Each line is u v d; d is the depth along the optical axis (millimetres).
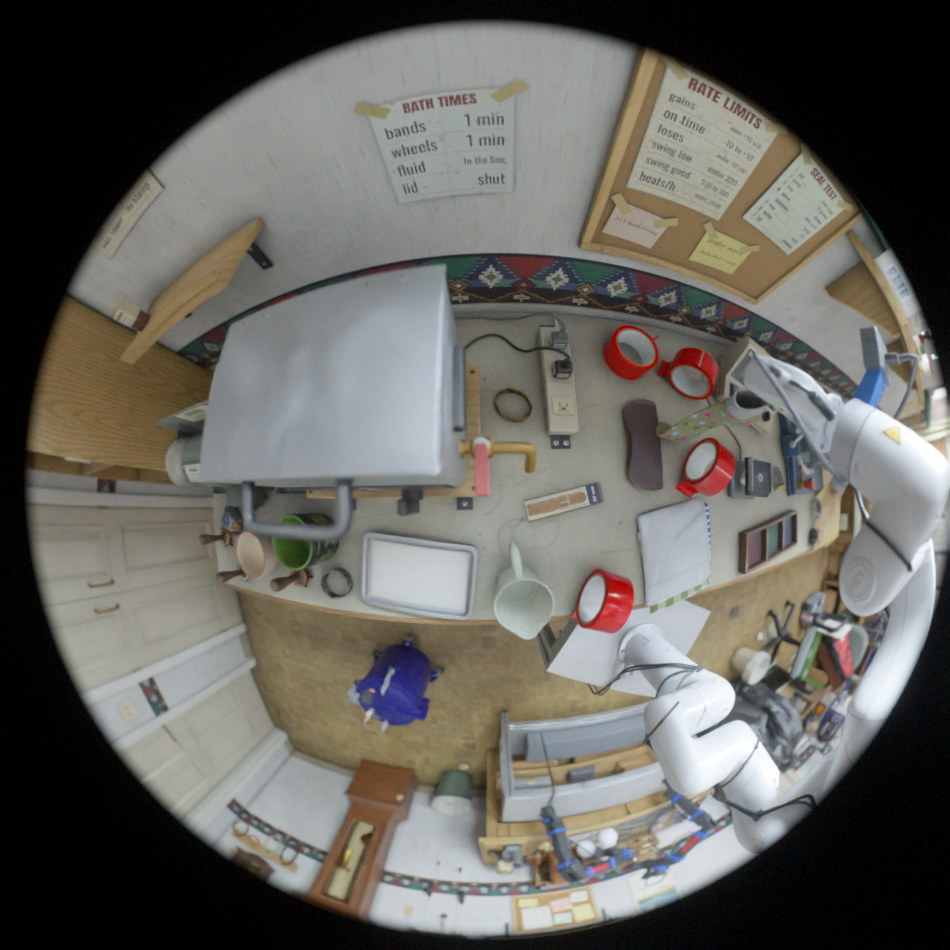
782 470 440
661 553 417
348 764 1160
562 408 433
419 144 123
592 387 453
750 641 1223
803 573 1251
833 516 394
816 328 246
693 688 274
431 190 193
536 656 1254
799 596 1235
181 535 875
